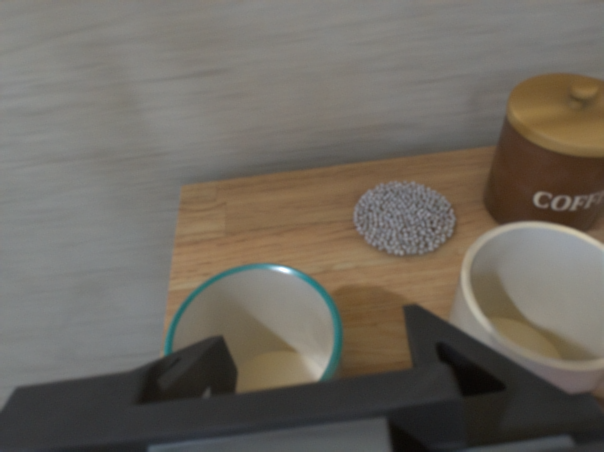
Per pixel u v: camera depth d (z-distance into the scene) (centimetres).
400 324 30.9
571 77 32.1
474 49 37.2
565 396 9.0
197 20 33.7
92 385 8.9
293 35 35.2
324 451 6.8
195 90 37.9
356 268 34.4
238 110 39.7
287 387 7.7
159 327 64.7
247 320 26.5
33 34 33.3
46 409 8.6
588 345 24.5
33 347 66.2
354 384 7.5
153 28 33.8
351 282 33.6
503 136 32.3
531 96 31.0
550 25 36.1
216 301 23.9
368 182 40.5
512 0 34.4
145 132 40.6
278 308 25.9
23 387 9.3
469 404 9.4
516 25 35.9
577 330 25.5
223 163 43.9
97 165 42.8
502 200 34.2
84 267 53.6
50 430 8.1
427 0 33.9
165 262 54.2
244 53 35.9
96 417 8.1
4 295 56.4
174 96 38.2
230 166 44.2
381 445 6.7
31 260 52.0
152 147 41.8
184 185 42.6
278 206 39.5
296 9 33.7
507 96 40.8
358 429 7.0
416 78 38.8
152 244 51.6
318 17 34.3
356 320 31.5
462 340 11.0
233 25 34.2
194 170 44.2
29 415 8.6
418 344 11.3
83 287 56.5
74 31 33.4
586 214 32.0
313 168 42.5
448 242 35.2
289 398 7.5
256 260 35.8
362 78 38.4
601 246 22.0
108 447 7.7
